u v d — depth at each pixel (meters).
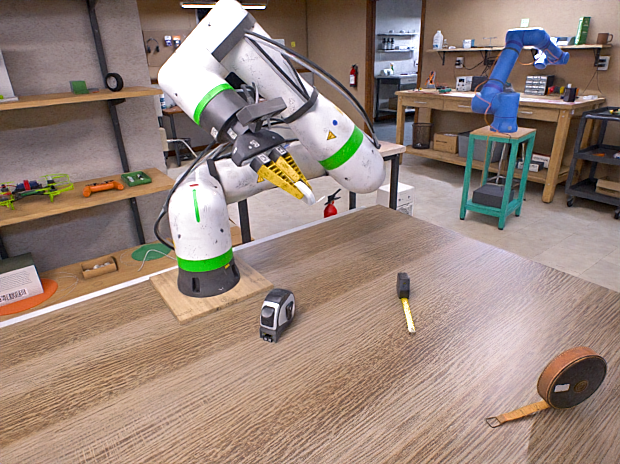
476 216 3.457
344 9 6.020
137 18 1.807
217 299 0.926
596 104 3.596
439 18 4.772
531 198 3.806
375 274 1.025
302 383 0.697
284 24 6.610
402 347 0.770
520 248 2.883
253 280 0.997
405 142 6.290
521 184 3.303
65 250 1.941
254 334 0.825
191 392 0.687
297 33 6.797
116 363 0.760
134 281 1.047
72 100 1.438
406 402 0.649
